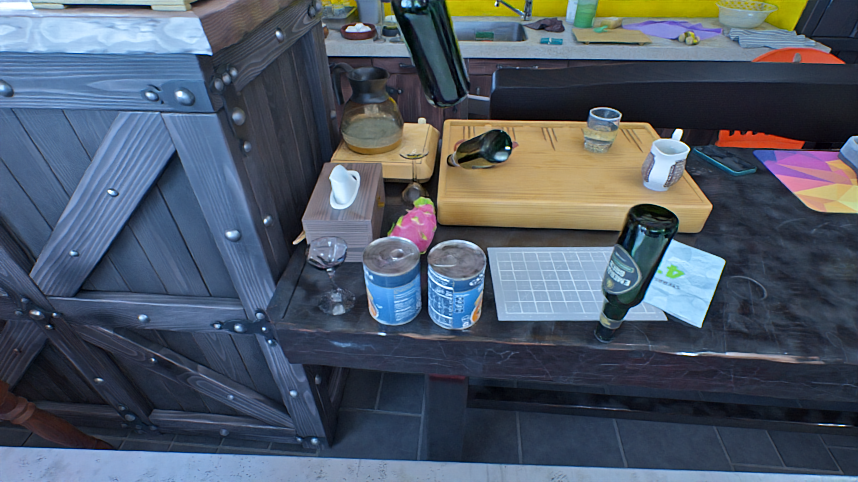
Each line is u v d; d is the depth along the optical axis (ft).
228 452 4.192
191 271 2.847
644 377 2.290
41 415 2.993
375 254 2.160
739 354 2.103
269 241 2.619
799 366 2.112
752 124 3.932
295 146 3.211
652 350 2.141
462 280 2.013
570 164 3.123
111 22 1.681
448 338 2.211
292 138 3.148
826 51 5.632
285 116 3.006
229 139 2.102
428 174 3.235
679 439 4.227
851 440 4.196
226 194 2.277
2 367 3.728
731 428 4.304
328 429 4.062
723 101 3.822
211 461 1.901
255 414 3.874
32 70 1.923
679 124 3.989
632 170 3.045
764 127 3.940
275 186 2.897
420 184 3.334
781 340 2.161
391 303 2.161
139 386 3.917
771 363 2.126
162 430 4.241
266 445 4.239
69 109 2.150
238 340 3.314
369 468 1.869
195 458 1.912
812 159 3.530
